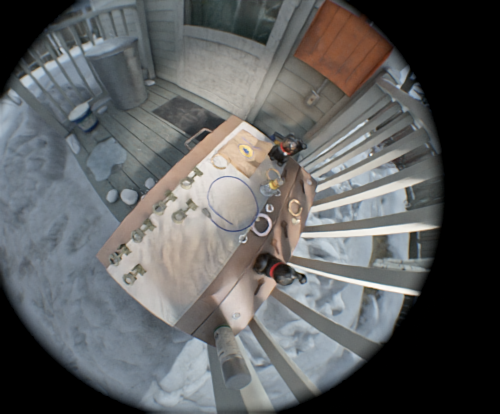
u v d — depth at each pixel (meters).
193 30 0.586
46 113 0.521
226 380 0.079
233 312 0.237
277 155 0.367
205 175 0.344
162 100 1.127
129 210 0.753
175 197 0.307
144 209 0.293
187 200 0.315
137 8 0.438
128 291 0.218
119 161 0.847
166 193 0.291
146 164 0.873
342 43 0.234
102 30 0.432
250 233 0.311
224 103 1.098
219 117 1.120
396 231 0.106
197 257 0.274
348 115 0.457
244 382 0.075
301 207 0.357
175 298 0.233
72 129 0.881
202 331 0.210
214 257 0.279
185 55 0.836
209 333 0.210
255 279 0.272
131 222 0.277
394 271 0.072
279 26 0.350
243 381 0.076
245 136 0.401
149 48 0.897
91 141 0.869
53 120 0.617
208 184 0.337
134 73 0.757
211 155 0.367
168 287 0.240
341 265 0.179
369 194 0.209
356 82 0.318
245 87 0.845
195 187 0.329
